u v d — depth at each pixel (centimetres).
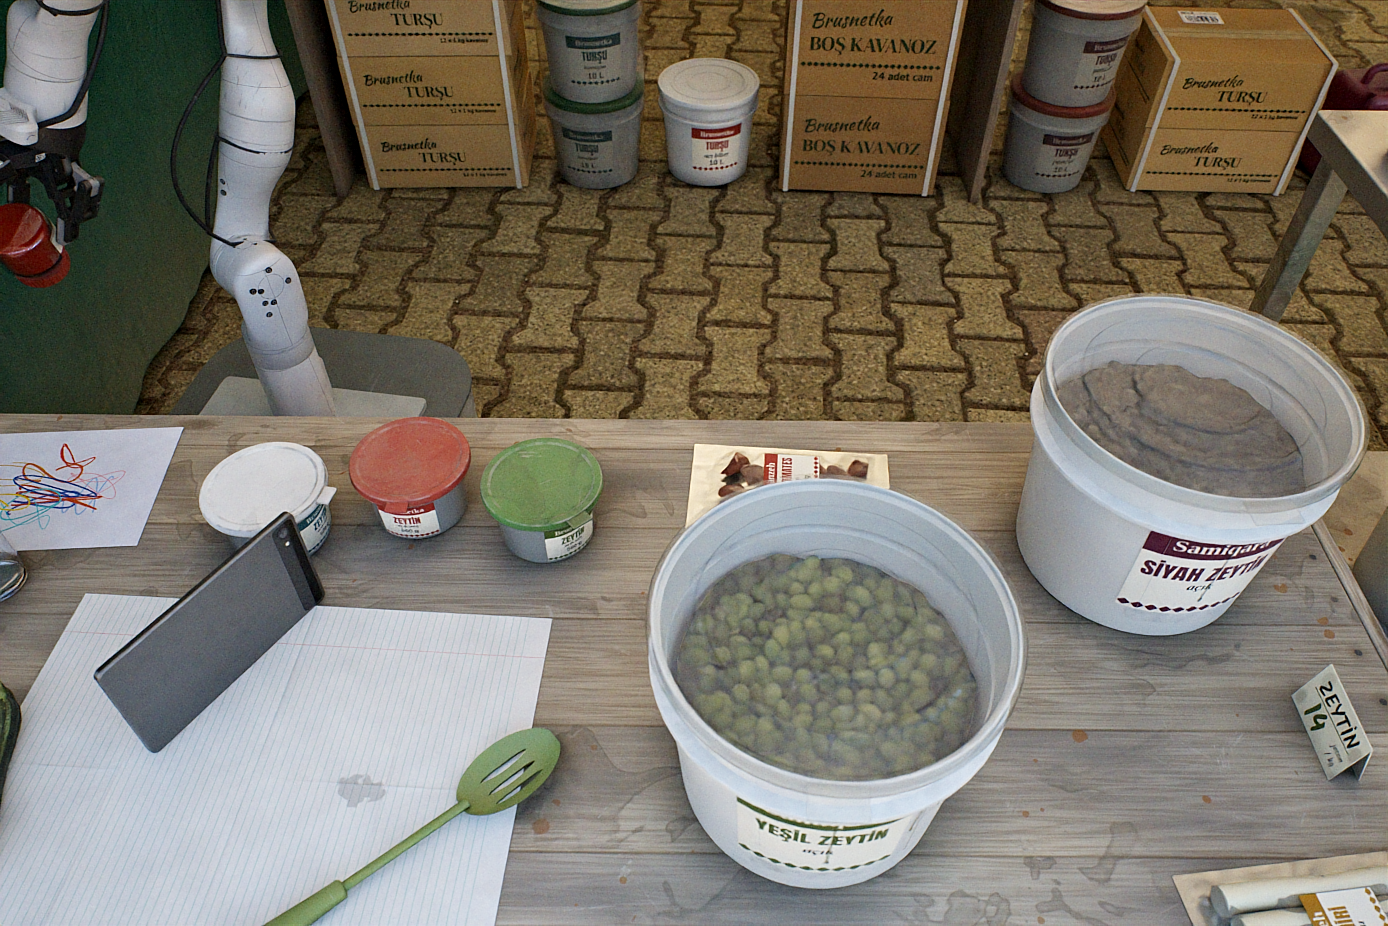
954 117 285.8
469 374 177.1
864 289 243.5
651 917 83.6
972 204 268.7
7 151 108.6
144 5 213.5
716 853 87.2
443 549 109.6
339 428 122.0
